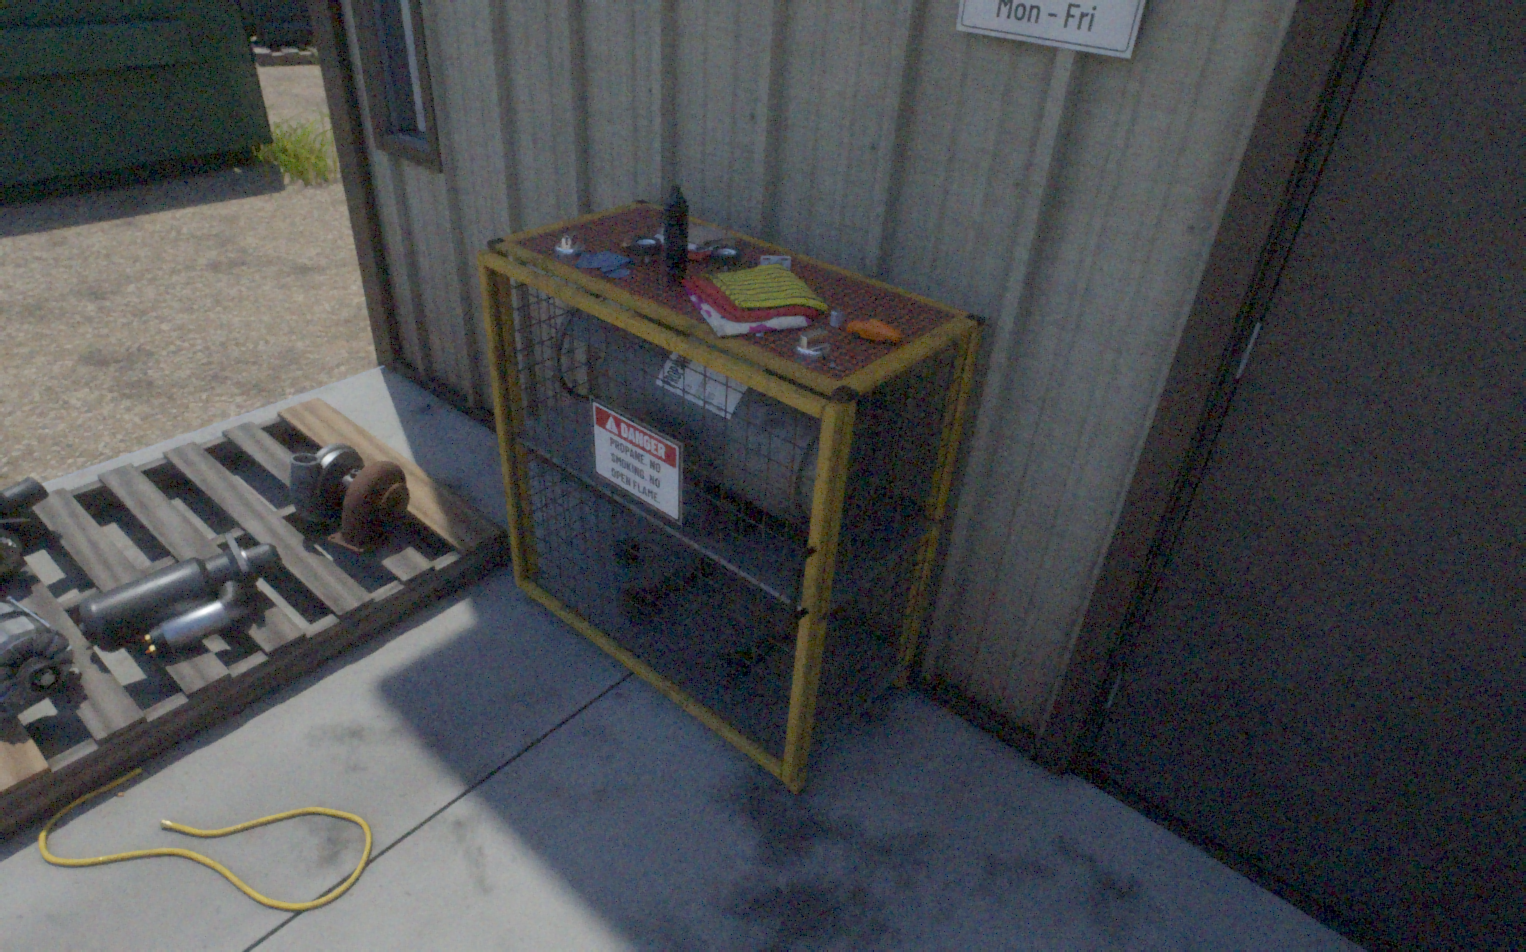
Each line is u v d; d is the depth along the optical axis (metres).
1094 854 1.865
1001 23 1.456
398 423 3.103
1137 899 1.787
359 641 2.228
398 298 3.236
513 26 2.267
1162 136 1.397
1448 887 1.609
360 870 1.737
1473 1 1.133
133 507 2.446
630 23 2.005
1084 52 1.413
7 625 1.813
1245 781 1.794
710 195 2.062
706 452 1.782
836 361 1.495
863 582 1.747
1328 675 1.599
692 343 1.559
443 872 1.753
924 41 1.586
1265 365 1.463
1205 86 1.332
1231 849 1.893
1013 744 2.075
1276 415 1.483
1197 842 1.903
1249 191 1.316
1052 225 1.569
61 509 2.422
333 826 1.822
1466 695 1.462
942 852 1.851
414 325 3.173
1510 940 1.575
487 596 2.410
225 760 1.937
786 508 1.735
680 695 2.053
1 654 1.769
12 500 2.225
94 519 2.584
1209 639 1.723
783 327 1.573
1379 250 1.300
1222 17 1.283
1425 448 1.361
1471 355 1.278
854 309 1.677
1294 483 1.507
